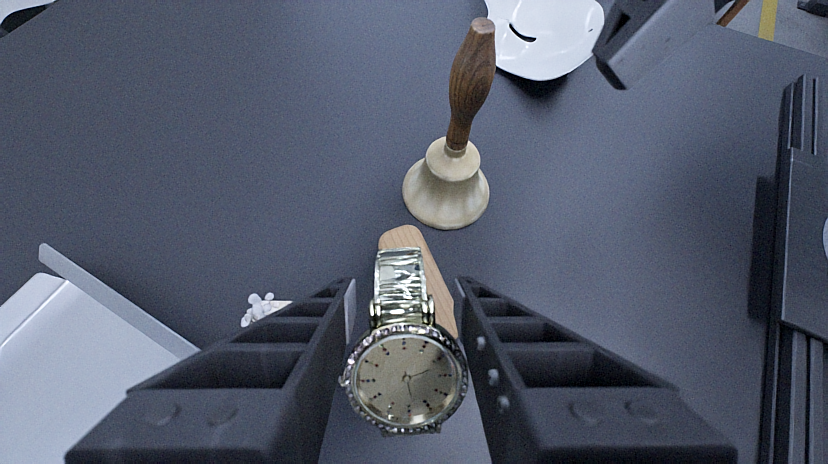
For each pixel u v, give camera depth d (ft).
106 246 0.931
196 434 0.169
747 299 0.906
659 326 0.872
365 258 0.932
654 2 0.194
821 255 0.869
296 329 0.294
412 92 1.191
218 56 1.245
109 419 0.179
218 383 0.253
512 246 0.956
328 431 0.760
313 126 1.119
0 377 0.788
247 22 1.326
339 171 1.048
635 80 0.242
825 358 0.848
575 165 1.076
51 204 0.980
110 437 0.168
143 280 0.894
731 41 1.337
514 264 0.934
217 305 0.871
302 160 1.062
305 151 1.076
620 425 0.176
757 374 0.829
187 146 1.075
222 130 1.104
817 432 0.721
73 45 1.252
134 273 0.901
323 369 0.269
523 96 1.194
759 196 1.041
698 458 0.168
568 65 1.160
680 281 0.923
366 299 0.885
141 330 0.737
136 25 1.305
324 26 1.325
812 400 0.747
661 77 1.247
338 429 0.762
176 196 1.000
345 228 0.968
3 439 0.738
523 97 1.192
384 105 1.163
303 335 0.296
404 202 1.007
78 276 0.766
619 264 0.940
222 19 1.330
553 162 1.079
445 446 0.753
